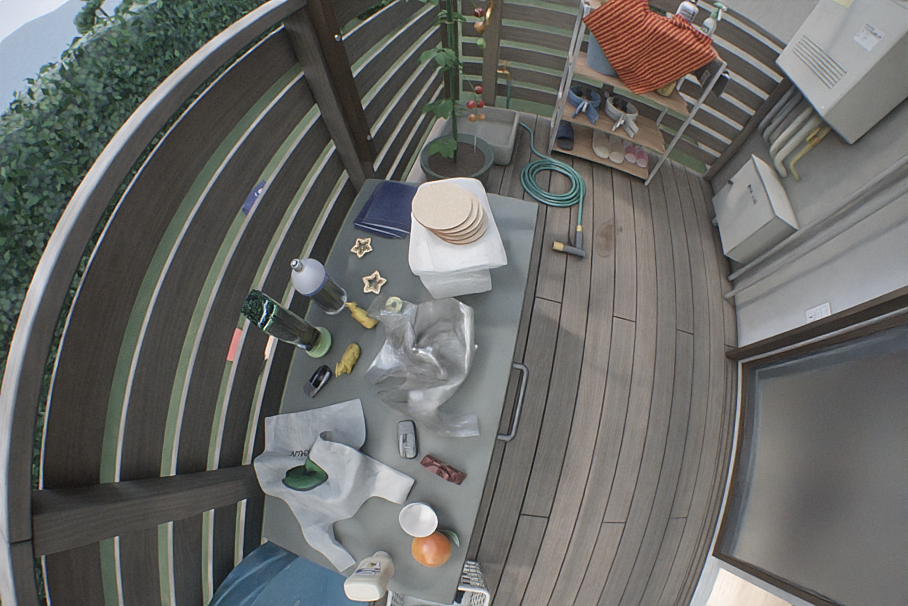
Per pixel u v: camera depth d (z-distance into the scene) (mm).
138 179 217
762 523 715
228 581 417
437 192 482
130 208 221
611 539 983
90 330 194
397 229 673
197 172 320
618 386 1145
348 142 681
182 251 345
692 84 937
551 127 1473
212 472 459
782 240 874
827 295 625
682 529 971
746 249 1058
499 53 1080
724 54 689
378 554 488
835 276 583
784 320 868
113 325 233
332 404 584
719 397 1123
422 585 488
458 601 857
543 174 1411
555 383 1151
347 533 515
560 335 1198
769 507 714
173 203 295
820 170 588
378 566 436
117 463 239
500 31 935
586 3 637
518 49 1112
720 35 615
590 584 929
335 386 594
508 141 1427
